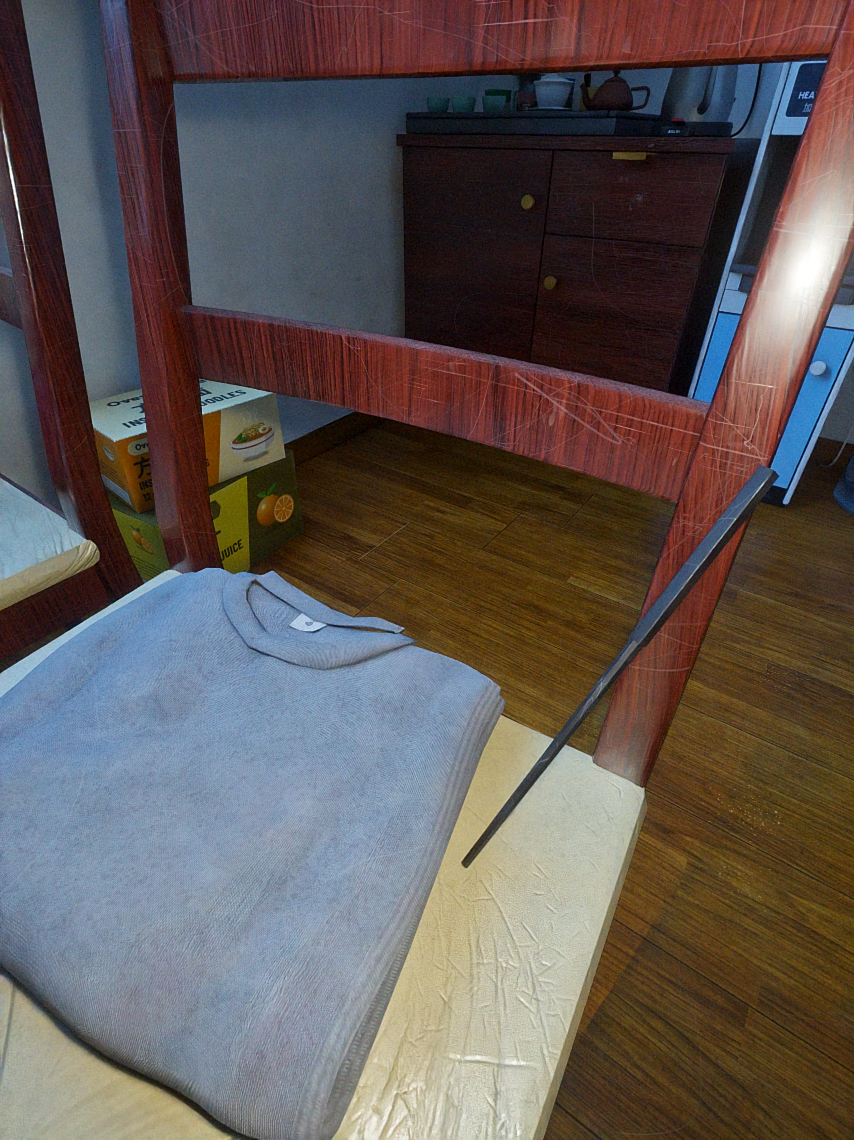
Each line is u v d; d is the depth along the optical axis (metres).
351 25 0.293
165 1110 0.226
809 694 0.987
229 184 1.193
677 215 1.224
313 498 1.502
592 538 1.365
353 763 0.295
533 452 0.321
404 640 0.363
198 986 0.218
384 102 1.448
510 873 0.300
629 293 1.352
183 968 0.219
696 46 0.228
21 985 0.258
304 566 1.265
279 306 1.405
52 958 0.220
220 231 1.213
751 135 1.424
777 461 1.420
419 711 0.329
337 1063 0.209
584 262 1.375
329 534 1.367
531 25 0.256
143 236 0.377
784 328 0.226
